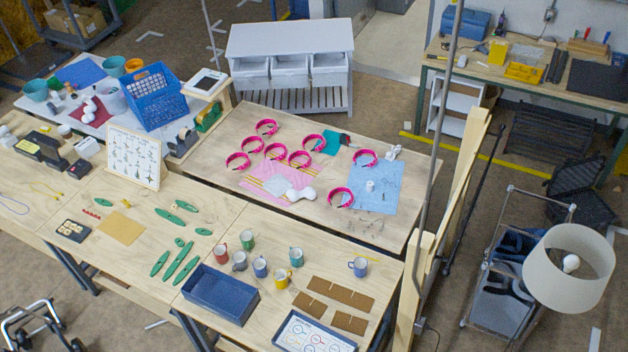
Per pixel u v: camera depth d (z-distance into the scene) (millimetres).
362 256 2585
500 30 3849
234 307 2424
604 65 3500
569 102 3391
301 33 4164
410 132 4333
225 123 3336
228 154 3126
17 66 5324
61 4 5569
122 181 3073
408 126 4374
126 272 2606
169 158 3133
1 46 5384
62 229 2830
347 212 2747
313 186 2896
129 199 2965
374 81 4873
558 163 3976
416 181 2875
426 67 3754
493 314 2852
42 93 3561
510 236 3093
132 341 3137
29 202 2997
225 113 3410
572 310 1773
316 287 2475
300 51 3975
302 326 2334
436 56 3685
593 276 3257
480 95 3788
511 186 2844
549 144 4084
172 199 2944
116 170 3111
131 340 3142
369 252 2604
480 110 2520
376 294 2432
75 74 3848
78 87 3728
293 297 2448
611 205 3653
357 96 4725
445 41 3866
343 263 2567
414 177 2897
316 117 4547
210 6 6146
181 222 2800
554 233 1879
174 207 2900
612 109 3243
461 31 3855
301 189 2884
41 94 3559
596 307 3105
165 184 3033
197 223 2807
